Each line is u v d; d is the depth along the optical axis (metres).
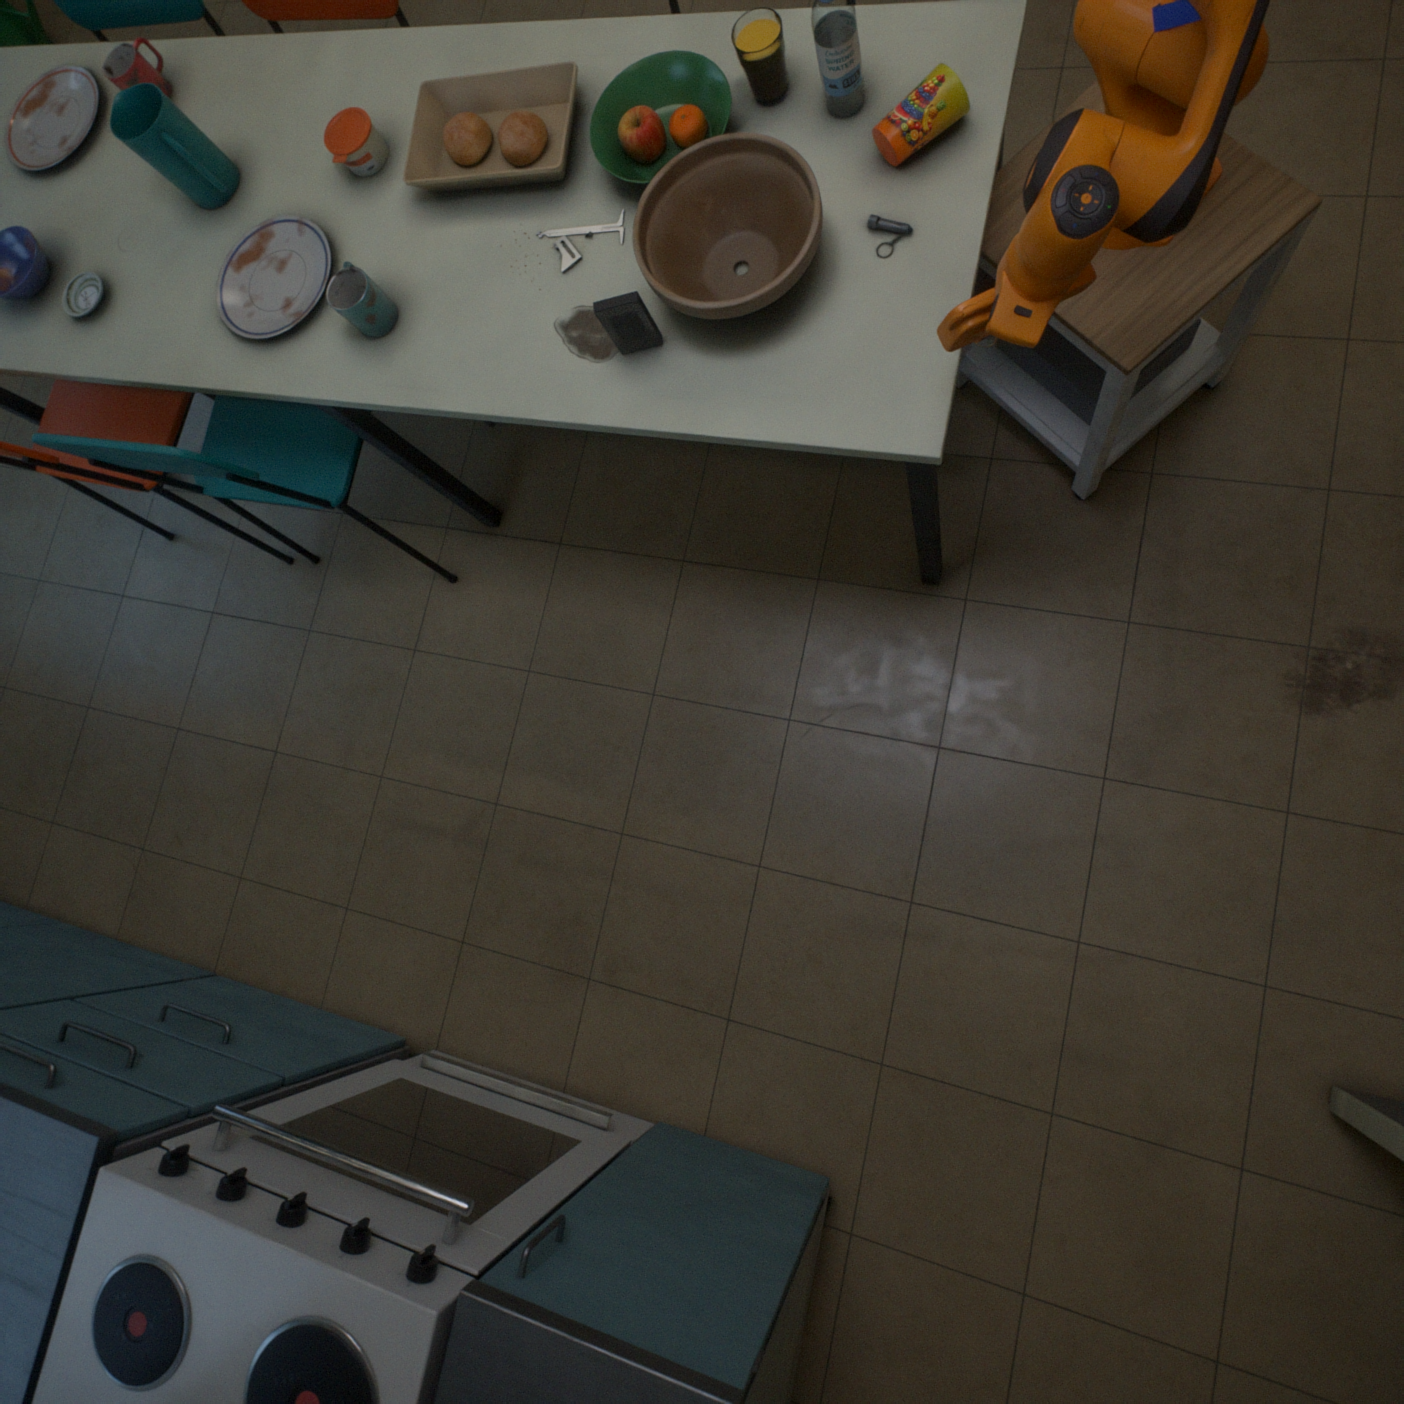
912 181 1.421
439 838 2.251
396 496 2.477
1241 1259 1.669
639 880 2.099
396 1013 2.194
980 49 1.433
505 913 2.169
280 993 2.286
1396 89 1.986
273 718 2.446
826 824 2.011
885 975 1.921
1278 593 1.860
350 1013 2.226
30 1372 1.268
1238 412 1.947
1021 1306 1.745
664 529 2.248
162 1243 1.239
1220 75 0.943
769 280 1.444
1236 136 2.059
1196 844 1.814
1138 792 1.859
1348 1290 1.620
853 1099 1.892
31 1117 1.346
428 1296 1.154
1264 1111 1.702
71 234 1.905
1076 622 1.953
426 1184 1.301
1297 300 1.958
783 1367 1.473
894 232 1.413
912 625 2.044
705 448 2.261
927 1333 1.778
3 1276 1.308
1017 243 1.060
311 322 1.688
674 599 2.207
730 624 2.157
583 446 2.353
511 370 1.551
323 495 1.968
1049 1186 1.770
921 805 1.966
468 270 1.615
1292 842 1.772
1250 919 1.766
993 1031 1.847
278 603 2.513
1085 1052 1.797
